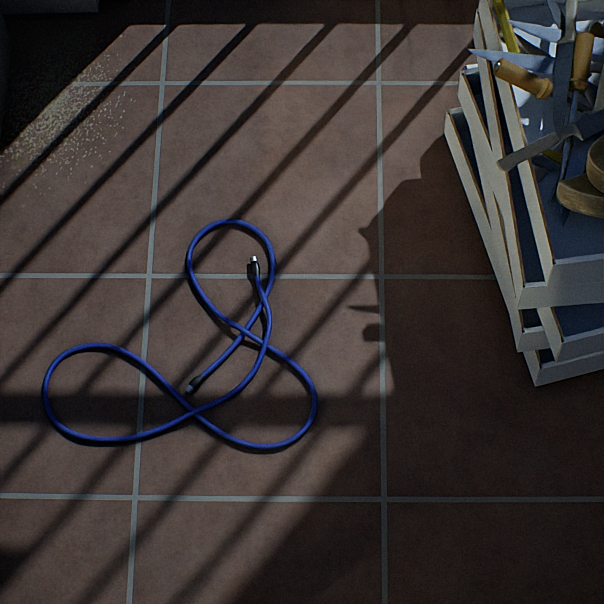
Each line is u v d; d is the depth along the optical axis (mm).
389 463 1753
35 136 1965
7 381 1808
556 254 1608
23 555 1709
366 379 1801
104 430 1778
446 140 1951
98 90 1996
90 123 1973
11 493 1744
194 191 1923
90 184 1931
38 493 1743
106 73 2008
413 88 1988
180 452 1763
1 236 1899
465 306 1843
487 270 1864
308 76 2000
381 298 1849
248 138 1957
